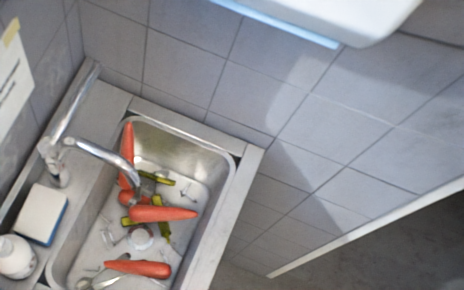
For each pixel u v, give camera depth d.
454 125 0.663
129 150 0.905
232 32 0.669
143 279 0.955
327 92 0.699
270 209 1.152
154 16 0.706
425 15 0.539
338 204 0.990
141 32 0.752
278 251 1.400
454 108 0.637
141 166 1.030
